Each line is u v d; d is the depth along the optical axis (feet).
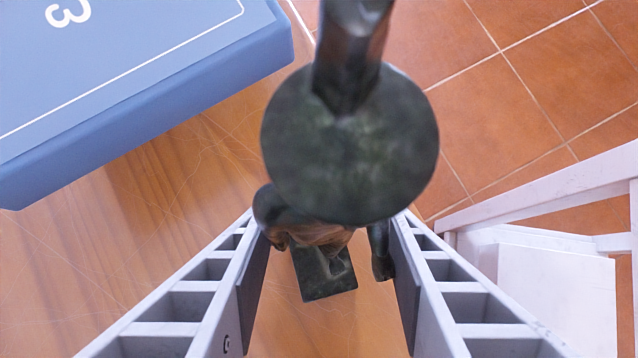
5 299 0.624
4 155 0.426
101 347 0.219
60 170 0.468
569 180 1.549
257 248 0.354
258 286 0.359
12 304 0.623
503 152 3.609
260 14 0.469
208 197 0.665
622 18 3.943
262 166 0.678
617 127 3.676
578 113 3.704
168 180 0.671
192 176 0.673
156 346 0.232
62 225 0.652
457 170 3.566
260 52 0.482
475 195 3.515
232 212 0.660
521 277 2.556
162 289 0.272
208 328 0.233
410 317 0.303
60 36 0.460
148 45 0.458
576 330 2.485
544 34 3.893
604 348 2.462
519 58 3.830
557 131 3.661
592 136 3.653
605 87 3.768
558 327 2.488
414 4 3.956
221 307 0.252
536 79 3.780
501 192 3.523
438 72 3.787
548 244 2.935
